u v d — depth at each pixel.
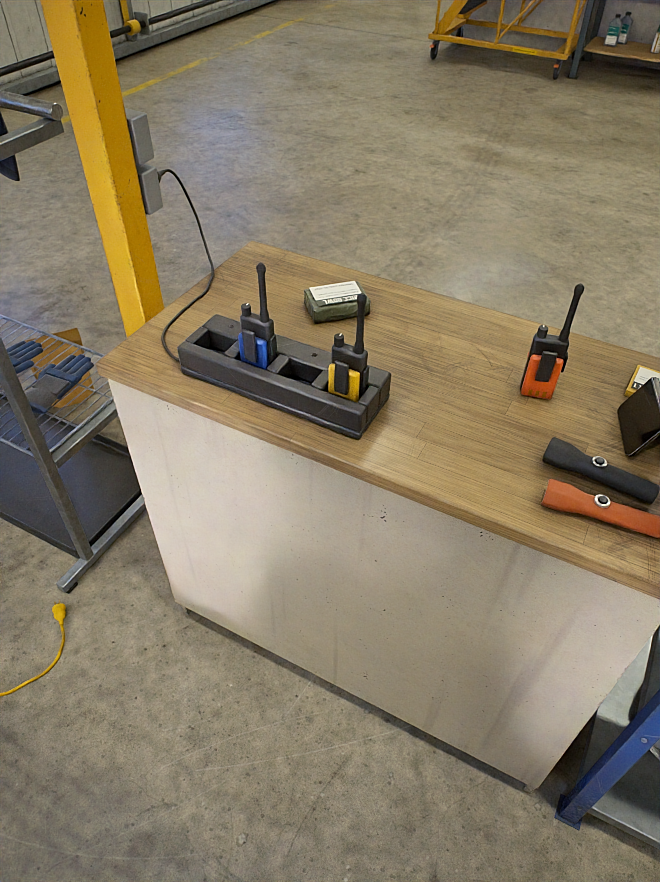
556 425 1.094
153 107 4.744
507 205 3.709
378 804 1.517
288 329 1.274
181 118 4.596
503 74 5.420
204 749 1.598
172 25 5.947
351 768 1.572
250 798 1.522
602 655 1.046
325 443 1.056
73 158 4.083
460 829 1.483
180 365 1.191
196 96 4.924
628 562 0.901
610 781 1.290
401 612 1.257
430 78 5.313
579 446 1.059
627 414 1.085
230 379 1.114
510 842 1.466
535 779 1.440
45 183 3.824
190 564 1.584
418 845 1.459
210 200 3.697
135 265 1.326
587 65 5.641
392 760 1.587
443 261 3.259
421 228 3.500
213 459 1.228
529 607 1.057
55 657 1.760
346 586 1.294
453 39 5.499
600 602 0.968
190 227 3.469
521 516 0.956
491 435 1.074
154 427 1.256
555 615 1.038
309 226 3.496
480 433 1.077
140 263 1.338
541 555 0.964
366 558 1.194
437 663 1.317
